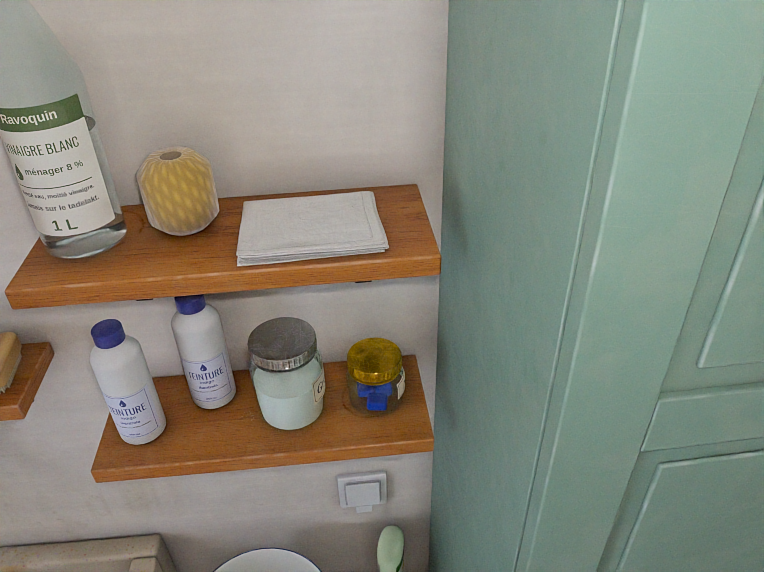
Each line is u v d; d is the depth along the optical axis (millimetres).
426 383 930
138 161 680
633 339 360
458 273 684
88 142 563
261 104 658
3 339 759
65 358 830
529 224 422
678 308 349
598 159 306
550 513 457
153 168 601
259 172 704
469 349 658
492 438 584
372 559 1201
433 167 723
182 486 1012
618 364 371
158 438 774
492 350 556
